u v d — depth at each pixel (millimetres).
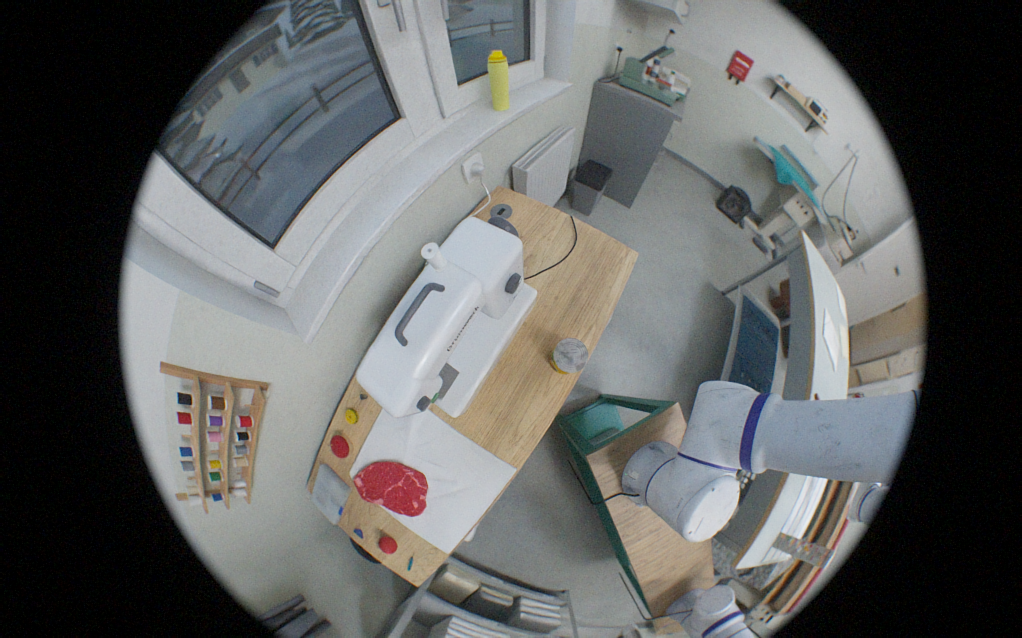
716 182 1754
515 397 550
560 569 889
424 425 527
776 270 1497
